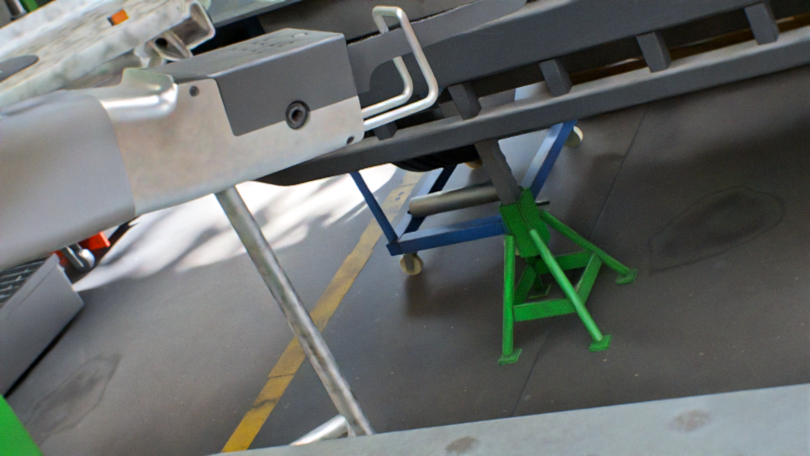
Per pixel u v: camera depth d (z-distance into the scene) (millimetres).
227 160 424
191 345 2989
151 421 2771
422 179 3211
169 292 3287
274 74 428
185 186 417
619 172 2812
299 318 1723
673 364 2178
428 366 2489
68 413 2966
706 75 1771
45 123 391
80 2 1759
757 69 1743
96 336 3251
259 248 1679
